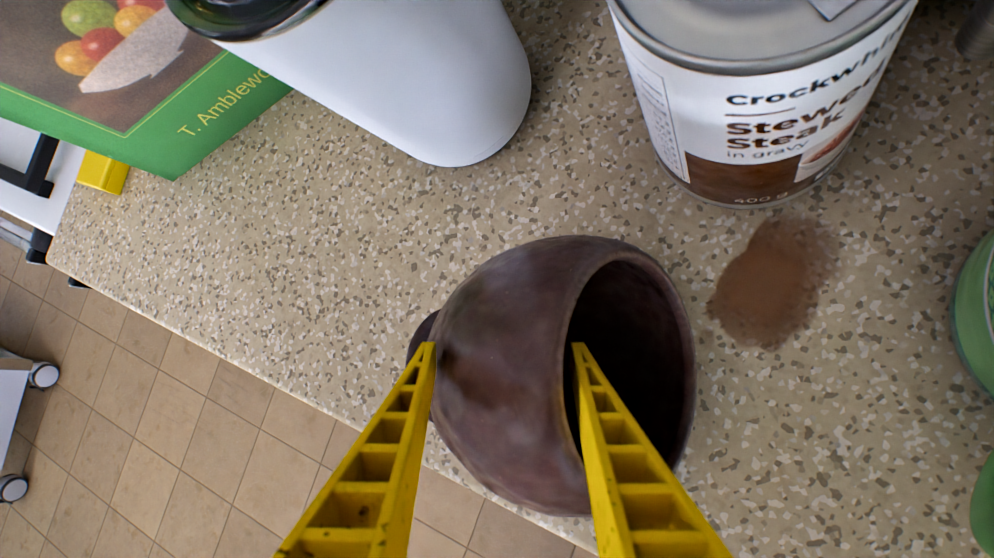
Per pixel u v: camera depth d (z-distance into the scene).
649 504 0.112
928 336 0.195
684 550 0.100
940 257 0.197
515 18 0.276
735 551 0.206
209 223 0.329
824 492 0.199
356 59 0.165
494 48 0.206
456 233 0.269
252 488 1.402
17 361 1.616
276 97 0.321
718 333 0.220
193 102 0.300
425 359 0.162
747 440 0.210
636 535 0.101
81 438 1.656
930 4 0.210
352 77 0.173
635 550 0.100
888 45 0.134
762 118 0.147
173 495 1.492
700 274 0.226
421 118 0.206
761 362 0.213
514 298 0.161
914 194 0.203
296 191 0.309
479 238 0.264
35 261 0.476
